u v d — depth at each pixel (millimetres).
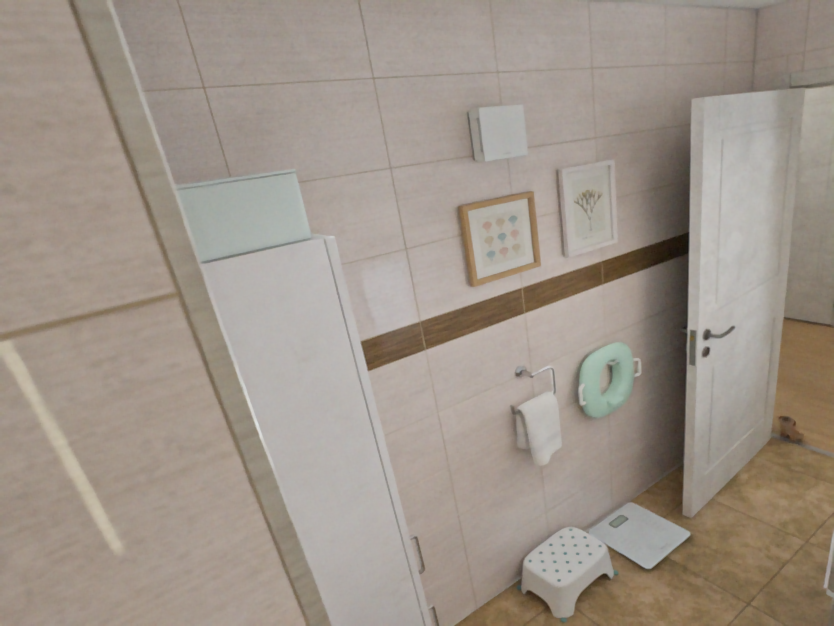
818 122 3650
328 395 948
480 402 1760
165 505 248
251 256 813
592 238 1865
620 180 1904
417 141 1397
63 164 196
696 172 1743
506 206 1605
